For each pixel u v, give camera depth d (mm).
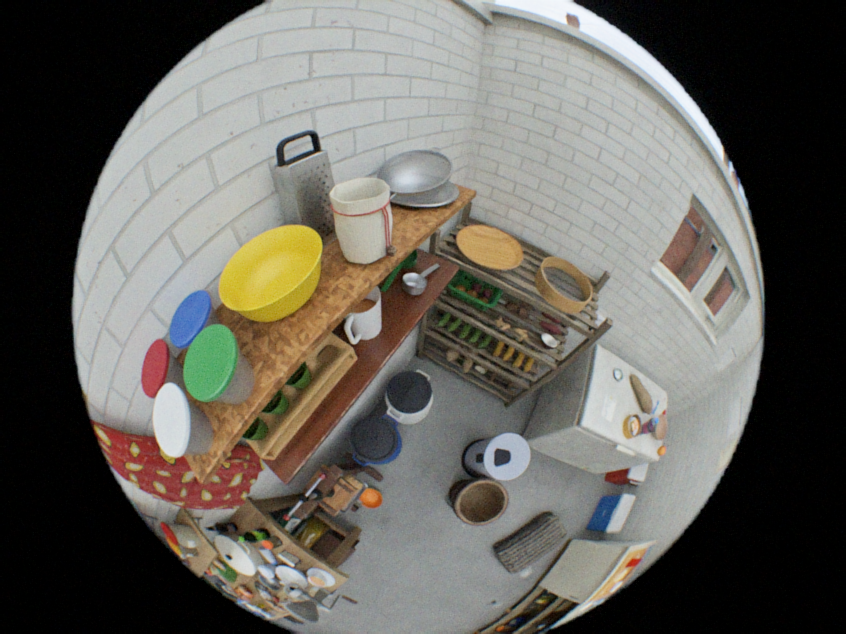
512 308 1313
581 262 1044
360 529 1119
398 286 827
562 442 1168
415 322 741
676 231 547
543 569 739
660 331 871
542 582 556
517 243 1125
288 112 258
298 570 367
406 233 477
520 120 719
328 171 351
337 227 349
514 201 1058
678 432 803
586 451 1080
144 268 156
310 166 313
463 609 515
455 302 1373
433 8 180
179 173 150
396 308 770
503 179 1004
